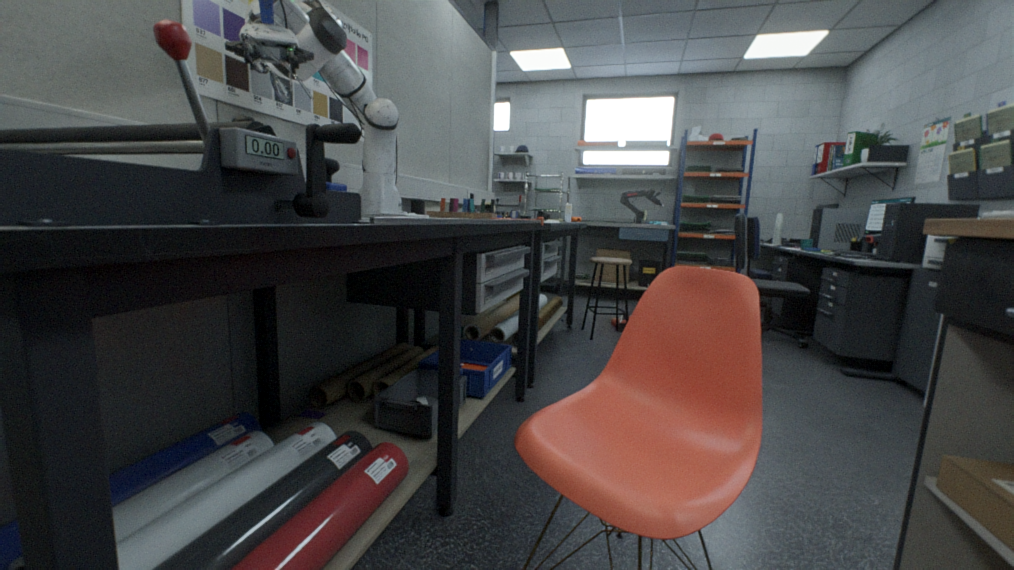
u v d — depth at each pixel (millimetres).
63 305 383
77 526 406
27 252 311
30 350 364
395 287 1530
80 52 1007
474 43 3227
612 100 5568
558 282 5526
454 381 1278
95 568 423
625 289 3398
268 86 1506
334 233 627
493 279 1561
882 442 1928
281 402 1694
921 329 2447
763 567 1193
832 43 4157
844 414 2207
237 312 1472
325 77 1456
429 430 1439
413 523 1311
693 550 1246
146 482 1016
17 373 368
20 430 378
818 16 3639
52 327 377
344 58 1441
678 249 5461
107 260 359
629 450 962
